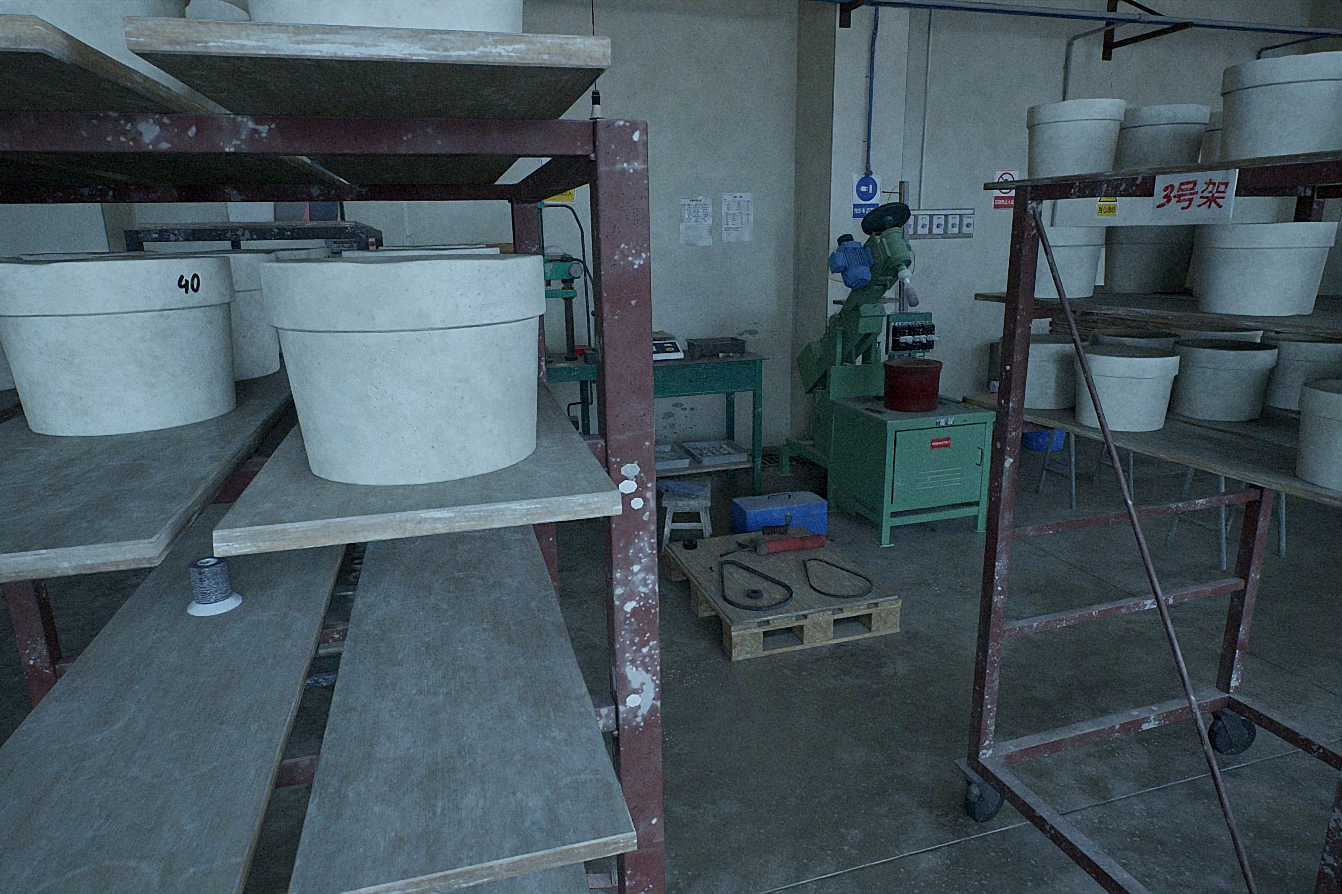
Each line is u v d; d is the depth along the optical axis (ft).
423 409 1.603
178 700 2.370
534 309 1.728
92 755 2.123
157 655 2.631
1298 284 4.295
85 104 1.643
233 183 3.946
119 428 2.126
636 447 2.191
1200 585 6.871
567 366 13.051
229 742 2.167
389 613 2.897
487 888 2.707
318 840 1.808
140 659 2.608
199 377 2.237
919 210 18.075
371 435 1.607
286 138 1.826
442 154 1.926
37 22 1.178
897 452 12.167
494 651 2.618
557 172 2.760
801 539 11.089
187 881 1.698
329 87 1.508
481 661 2.557
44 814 1.906
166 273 2.099
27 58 1.229
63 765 2.084
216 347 2.285
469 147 1.930
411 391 1.586
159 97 1.669
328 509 1.510
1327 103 4.058
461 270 1.552
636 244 2.063
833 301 16.269
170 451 1.950
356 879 1.695
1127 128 5.853
